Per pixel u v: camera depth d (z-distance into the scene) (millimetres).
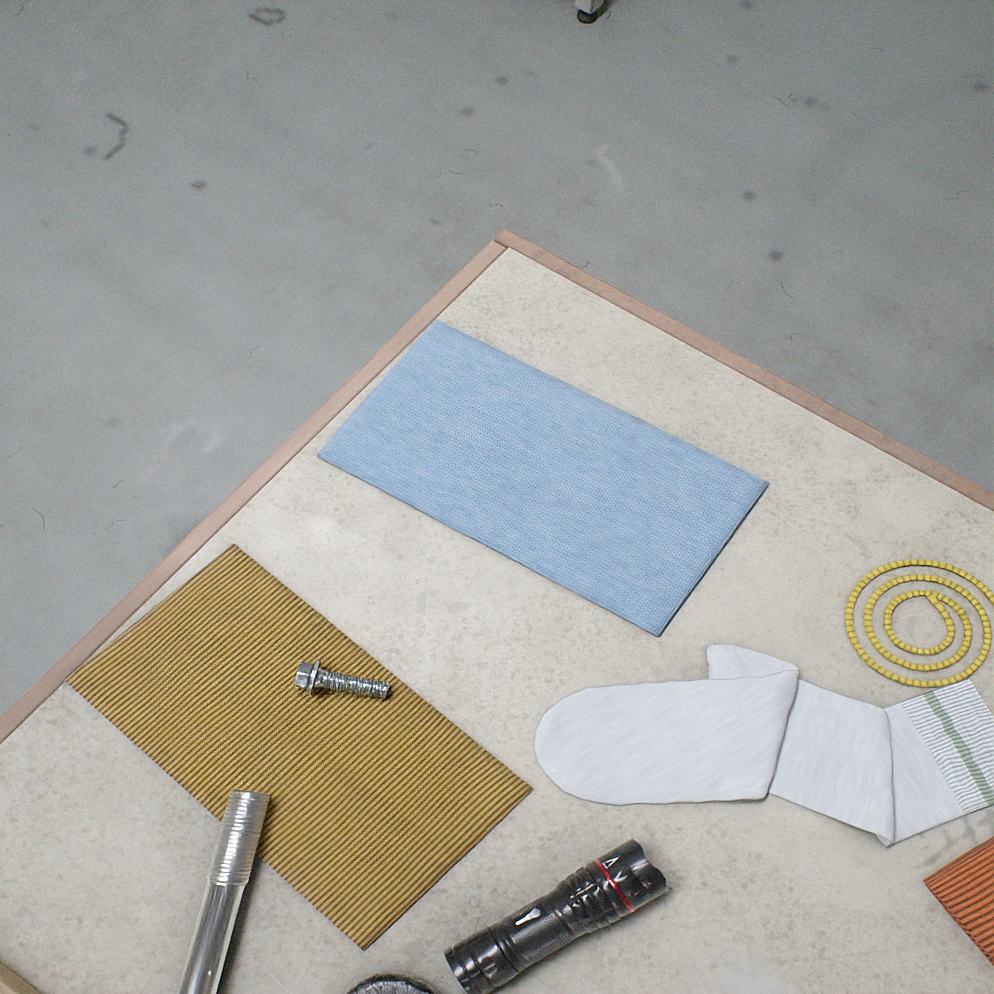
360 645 585
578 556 597
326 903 536
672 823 550
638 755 560
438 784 556
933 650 577
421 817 550
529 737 566
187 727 568
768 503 610
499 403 631
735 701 557
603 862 519
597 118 1799
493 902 538
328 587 596
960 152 1765
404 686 574
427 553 603
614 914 508
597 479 613
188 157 1783
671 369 641
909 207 1729
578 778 556
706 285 1683
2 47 1870
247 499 616
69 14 1895
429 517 610
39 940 534
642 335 650
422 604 592
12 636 1499
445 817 550
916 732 561
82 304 1686
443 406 631
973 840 545
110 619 592
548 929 505
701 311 1667
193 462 1589
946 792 550
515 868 543
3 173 1776
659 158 1769
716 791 549
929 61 1832
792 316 1662
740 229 1719
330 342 1656
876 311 1663
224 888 520
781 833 547
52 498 1571
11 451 1599
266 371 1640
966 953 526
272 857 545
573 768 558
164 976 528
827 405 632
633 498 609
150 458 1592
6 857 548
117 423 1613
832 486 614
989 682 573
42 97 1831
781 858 543
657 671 577
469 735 567
